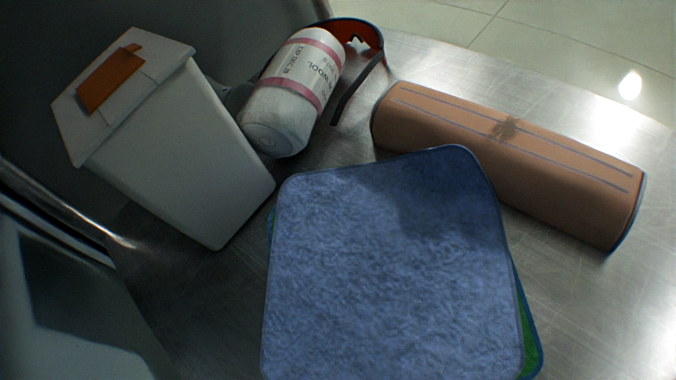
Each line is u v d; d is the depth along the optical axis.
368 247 0.326
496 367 0.241
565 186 0.261
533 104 0.362
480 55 0.424
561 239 0.280
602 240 0.254
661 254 0.241
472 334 0.260
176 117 0.261
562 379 0.223
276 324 0.310
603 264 0.256
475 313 0.268
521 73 0.390
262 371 0.290
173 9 0.433
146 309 0.363
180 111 0.262
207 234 0.347
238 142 0.323
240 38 0.537
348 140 0.408
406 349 0.269
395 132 0.354
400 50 0.471
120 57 0.276
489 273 0.281
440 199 0.331
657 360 0.202
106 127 0.219
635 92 0.642
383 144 0.379
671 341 0.204
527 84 0.379
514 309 0.260
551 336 0.243
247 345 0.311
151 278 0.385
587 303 0.246
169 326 0.344
